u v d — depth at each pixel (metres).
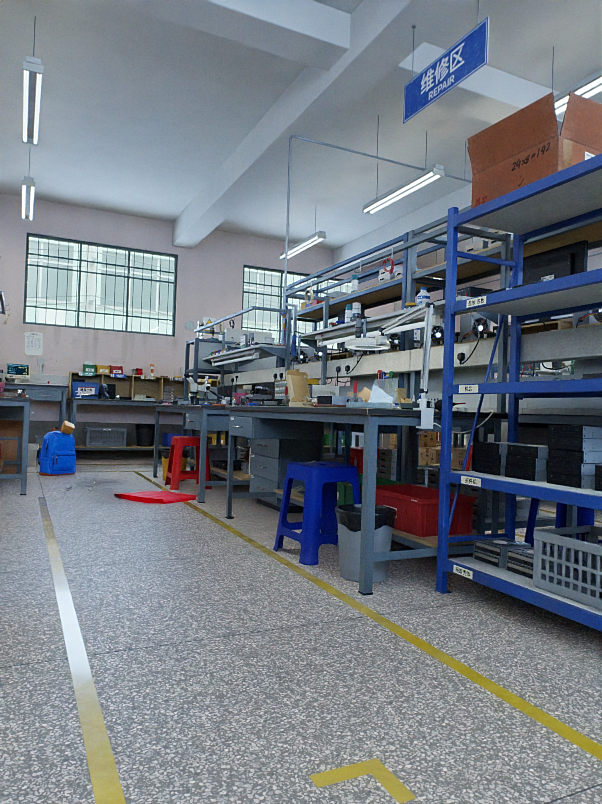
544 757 1.270
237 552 2.997
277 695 1.505
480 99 4.518
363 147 5.932
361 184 6.890
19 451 5.688
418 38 3.656
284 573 2.639
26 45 4.429
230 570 2.658
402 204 7.498
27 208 6.825
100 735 1.294
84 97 5.150
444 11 3.405
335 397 2.803
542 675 1.677
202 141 5.921
